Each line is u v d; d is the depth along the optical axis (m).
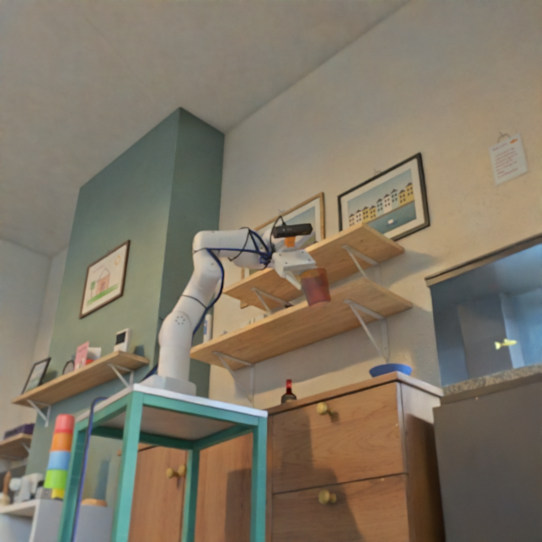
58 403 3.065
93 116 3.303
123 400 1.429
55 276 4.456
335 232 2.506
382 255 2.227
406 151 2.376
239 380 2.618
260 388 2.508
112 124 3.356
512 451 1.313
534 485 1.258
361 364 2.178
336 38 2.842
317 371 2.316
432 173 2.244
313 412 1.669
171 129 3.209
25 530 2.340
